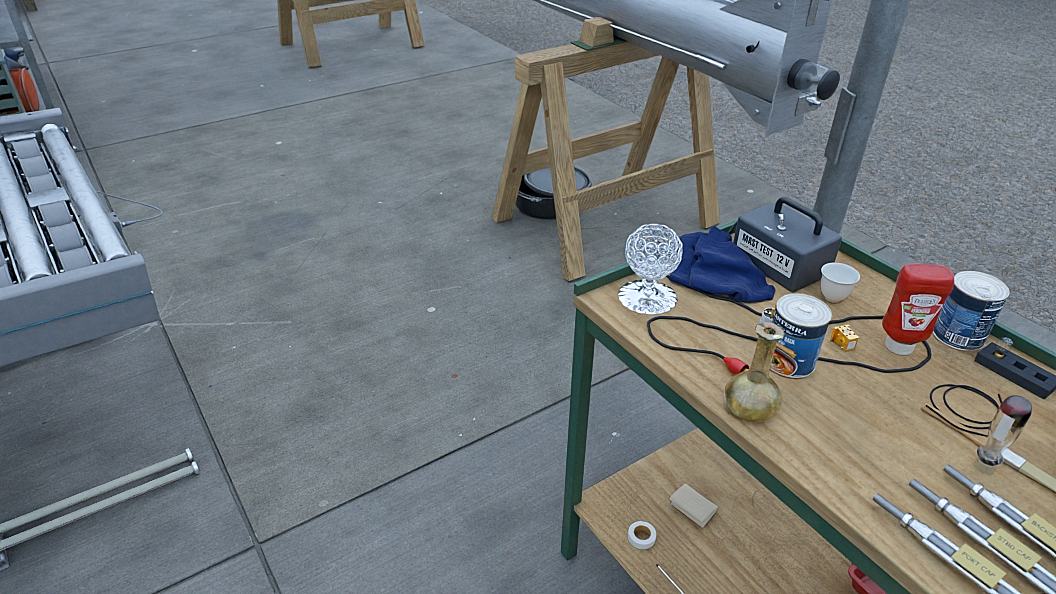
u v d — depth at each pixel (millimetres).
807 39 2168
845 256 1577
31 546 1956
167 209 3352
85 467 2169
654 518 1785
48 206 1881
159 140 3921
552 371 2522
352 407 2376
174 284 2896
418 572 1908
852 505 1061
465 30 5460
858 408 1216
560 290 2894
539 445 2257
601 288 1474
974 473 1110
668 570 1673
